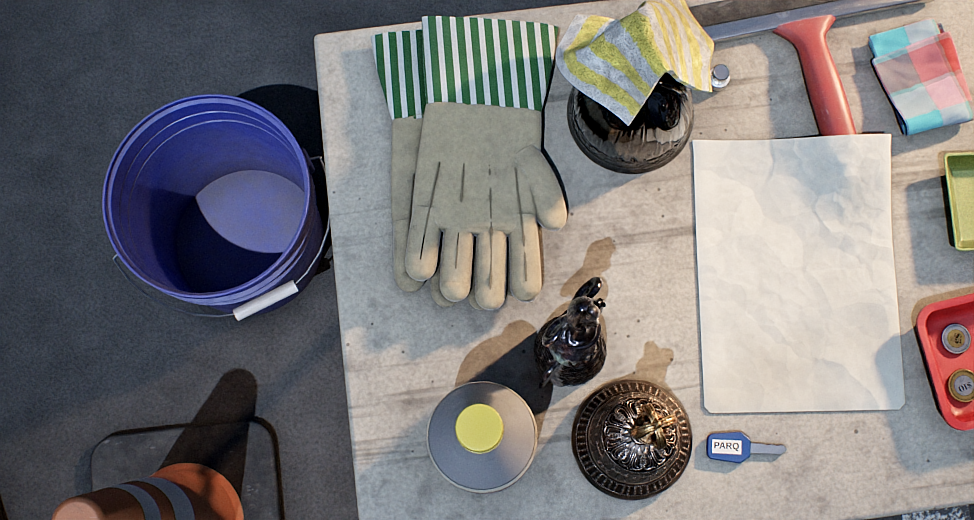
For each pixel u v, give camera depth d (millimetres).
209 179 1756
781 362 982
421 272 969
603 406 945
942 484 959
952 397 971
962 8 1048
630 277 1000
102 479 1659
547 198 981
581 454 955
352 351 990
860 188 998
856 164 995
